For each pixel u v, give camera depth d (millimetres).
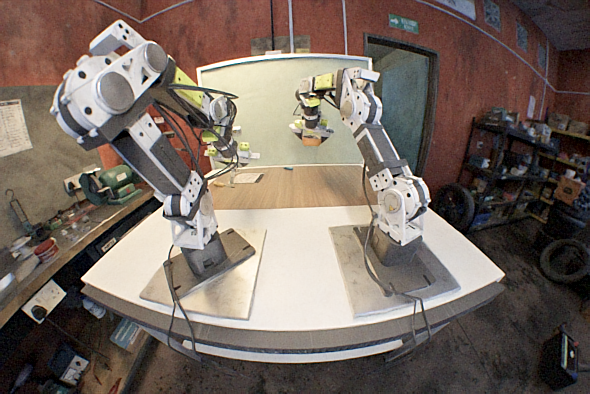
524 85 808
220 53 1063
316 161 1146
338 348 197
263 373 617
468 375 357
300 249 389
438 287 226
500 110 900
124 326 539
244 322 226
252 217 532
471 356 437
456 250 312
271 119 1008
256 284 299
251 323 225
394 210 258
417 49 981
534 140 781
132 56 100
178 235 285
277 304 259
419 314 205
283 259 361
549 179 977
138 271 300
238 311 232
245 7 868
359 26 935
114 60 85
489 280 207
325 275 313
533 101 857
